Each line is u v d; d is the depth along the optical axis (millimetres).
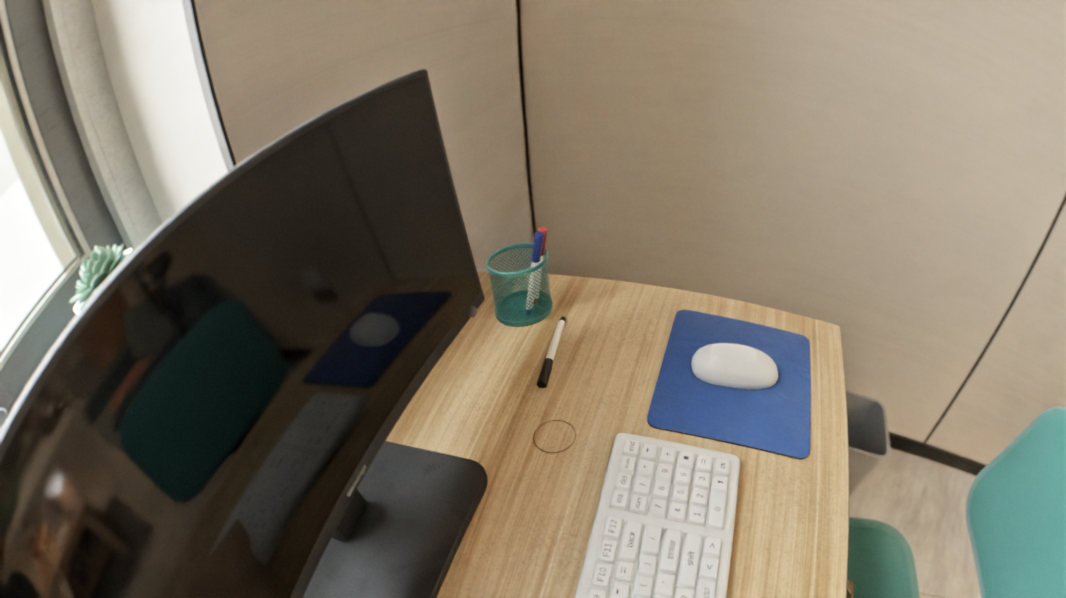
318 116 198
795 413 608
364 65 323
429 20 351
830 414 616
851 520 881
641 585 490
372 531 519
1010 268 817
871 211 852
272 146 178
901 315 1087
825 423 609
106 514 169
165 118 157
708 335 662
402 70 392
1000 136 523
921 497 1456
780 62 573
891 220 853
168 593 232
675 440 588
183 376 205
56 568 132
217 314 213
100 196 174
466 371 632
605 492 534
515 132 794
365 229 312
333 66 280
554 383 622
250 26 127
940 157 650
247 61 165
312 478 363
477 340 658
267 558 330
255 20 124
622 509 526
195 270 178
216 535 271
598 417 600
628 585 489
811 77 587
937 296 991
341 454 392
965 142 584
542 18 530
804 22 461
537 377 627
